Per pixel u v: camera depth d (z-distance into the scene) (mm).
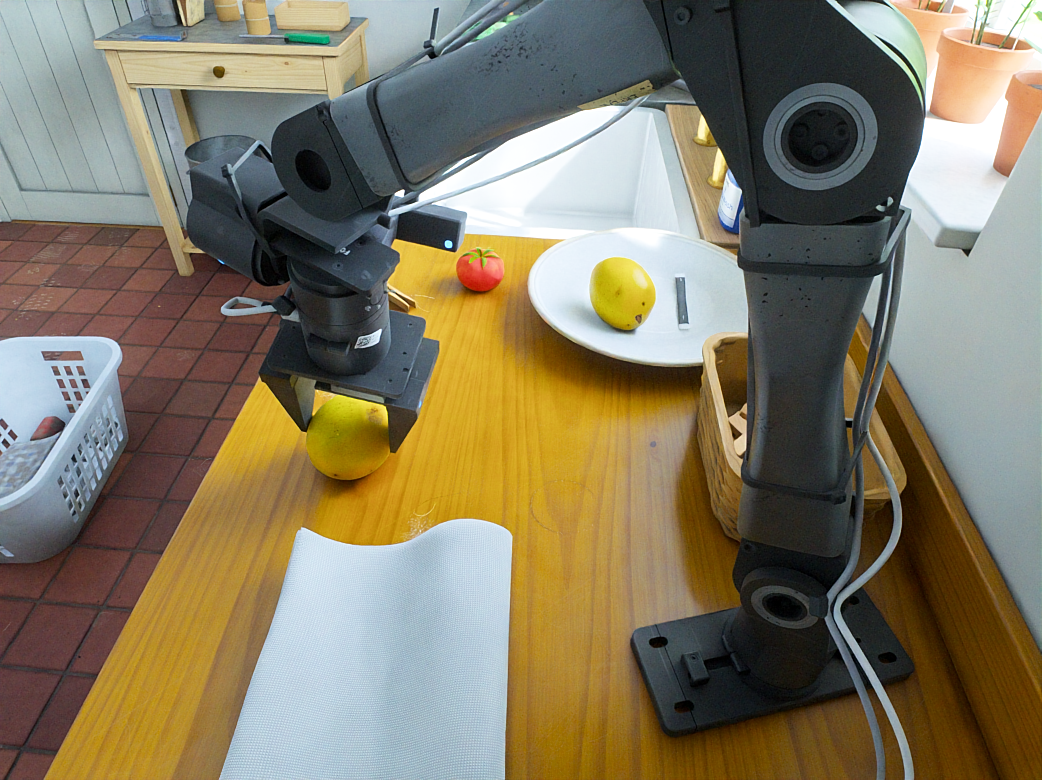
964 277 522
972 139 654
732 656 456
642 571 530
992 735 427
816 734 438
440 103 298
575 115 1363
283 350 494
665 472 609
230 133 2460
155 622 485
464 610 453
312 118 339
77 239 2663
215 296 2385
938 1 795
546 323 777
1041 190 441
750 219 256
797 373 301
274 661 433
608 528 561
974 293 508
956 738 437
